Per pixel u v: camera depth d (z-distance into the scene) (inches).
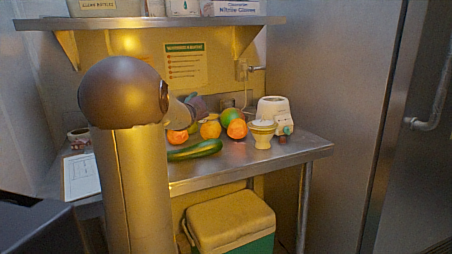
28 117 32.30
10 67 29.72
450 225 40.36
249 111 49.21
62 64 38.70
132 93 10.28
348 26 31.03
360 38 29.78
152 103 10.90
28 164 29.76
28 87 34.16
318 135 39.40
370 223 33.09
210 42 46.35
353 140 33.27
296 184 47.31
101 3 29.44
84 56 39.47
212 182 27.70
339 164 36.32
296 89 42.52
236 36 46.82
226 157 30.73
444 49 25.91
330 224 40.33
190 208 44.10
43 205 6.18
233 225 39.67
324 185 40.08
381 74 28.13
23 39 35.35
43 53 37.37
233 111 38.06
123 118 10.42
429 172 32.55
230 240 38.76
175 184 26.00
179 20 32.01
